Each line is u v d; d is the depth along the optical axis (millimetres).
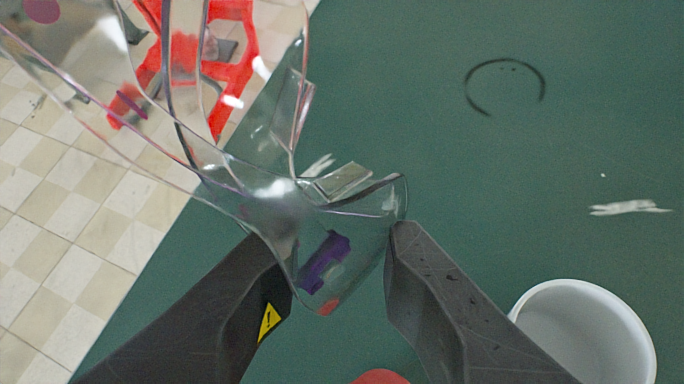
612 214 386
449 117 465
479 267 384
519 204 406
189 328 97
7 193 1601
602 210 390
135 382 85
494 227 399
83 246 1433
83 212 1499
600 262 369
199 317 100
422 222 414
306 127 493
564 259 375
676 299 346
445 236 403
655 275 357
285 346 381
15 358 1287
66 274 1393
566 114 442
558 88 459
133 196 1495
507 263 382
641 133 418
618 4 498
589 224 386
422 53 515
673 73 443
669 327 338
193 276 429
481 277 380
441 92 483
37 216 1526
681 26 468
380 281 394
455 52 507
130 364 88
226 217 455
